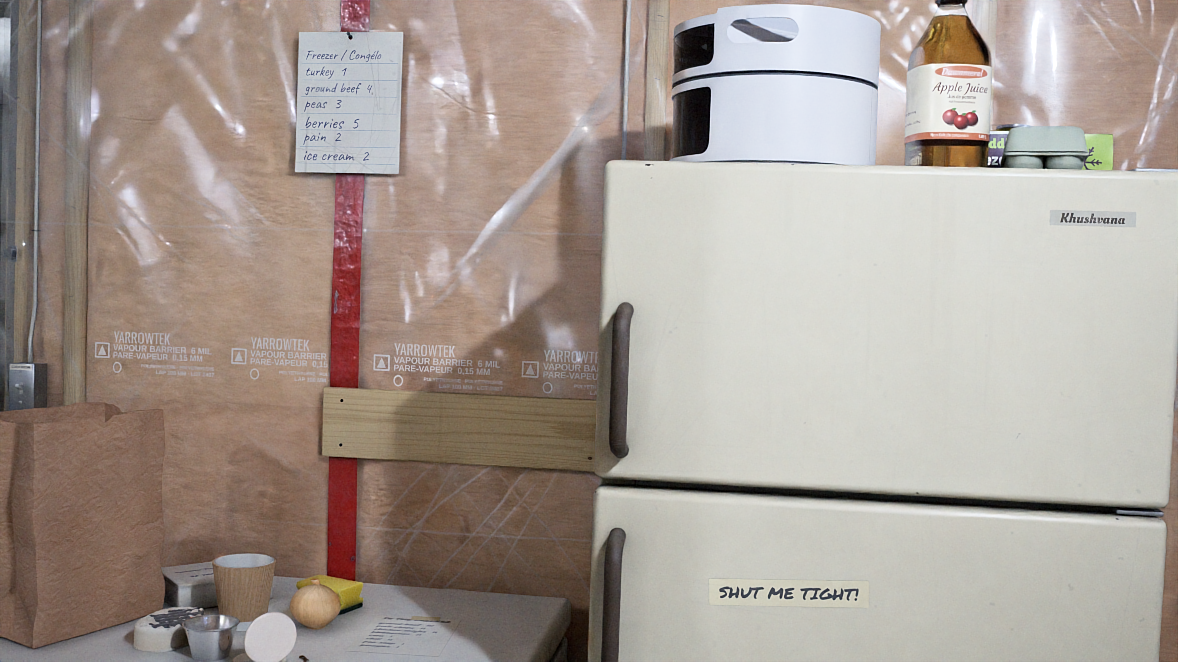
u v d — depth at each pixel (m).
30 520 1.771
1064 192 1.394
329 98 2.299
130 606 1.939
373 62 2.284
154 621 1.830
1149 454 1.391
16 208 2.434
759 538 1.464
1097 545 1.404
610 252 1.477
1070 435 1.404
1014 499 1.420
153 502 1.976
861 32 1.637
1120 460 1.396
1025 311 1.406
